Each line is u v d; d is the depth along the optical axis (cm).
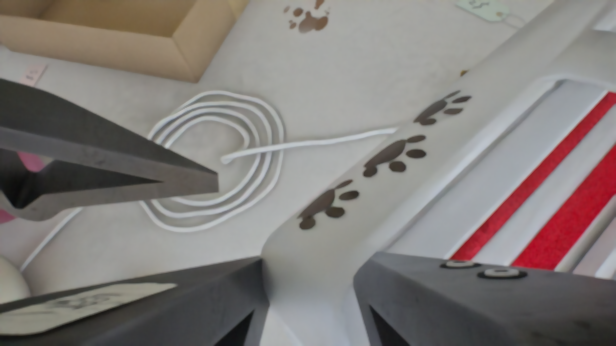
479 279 5.4
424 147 9.6
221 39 58.7
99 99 58.0
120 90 58.2
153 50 53.0
